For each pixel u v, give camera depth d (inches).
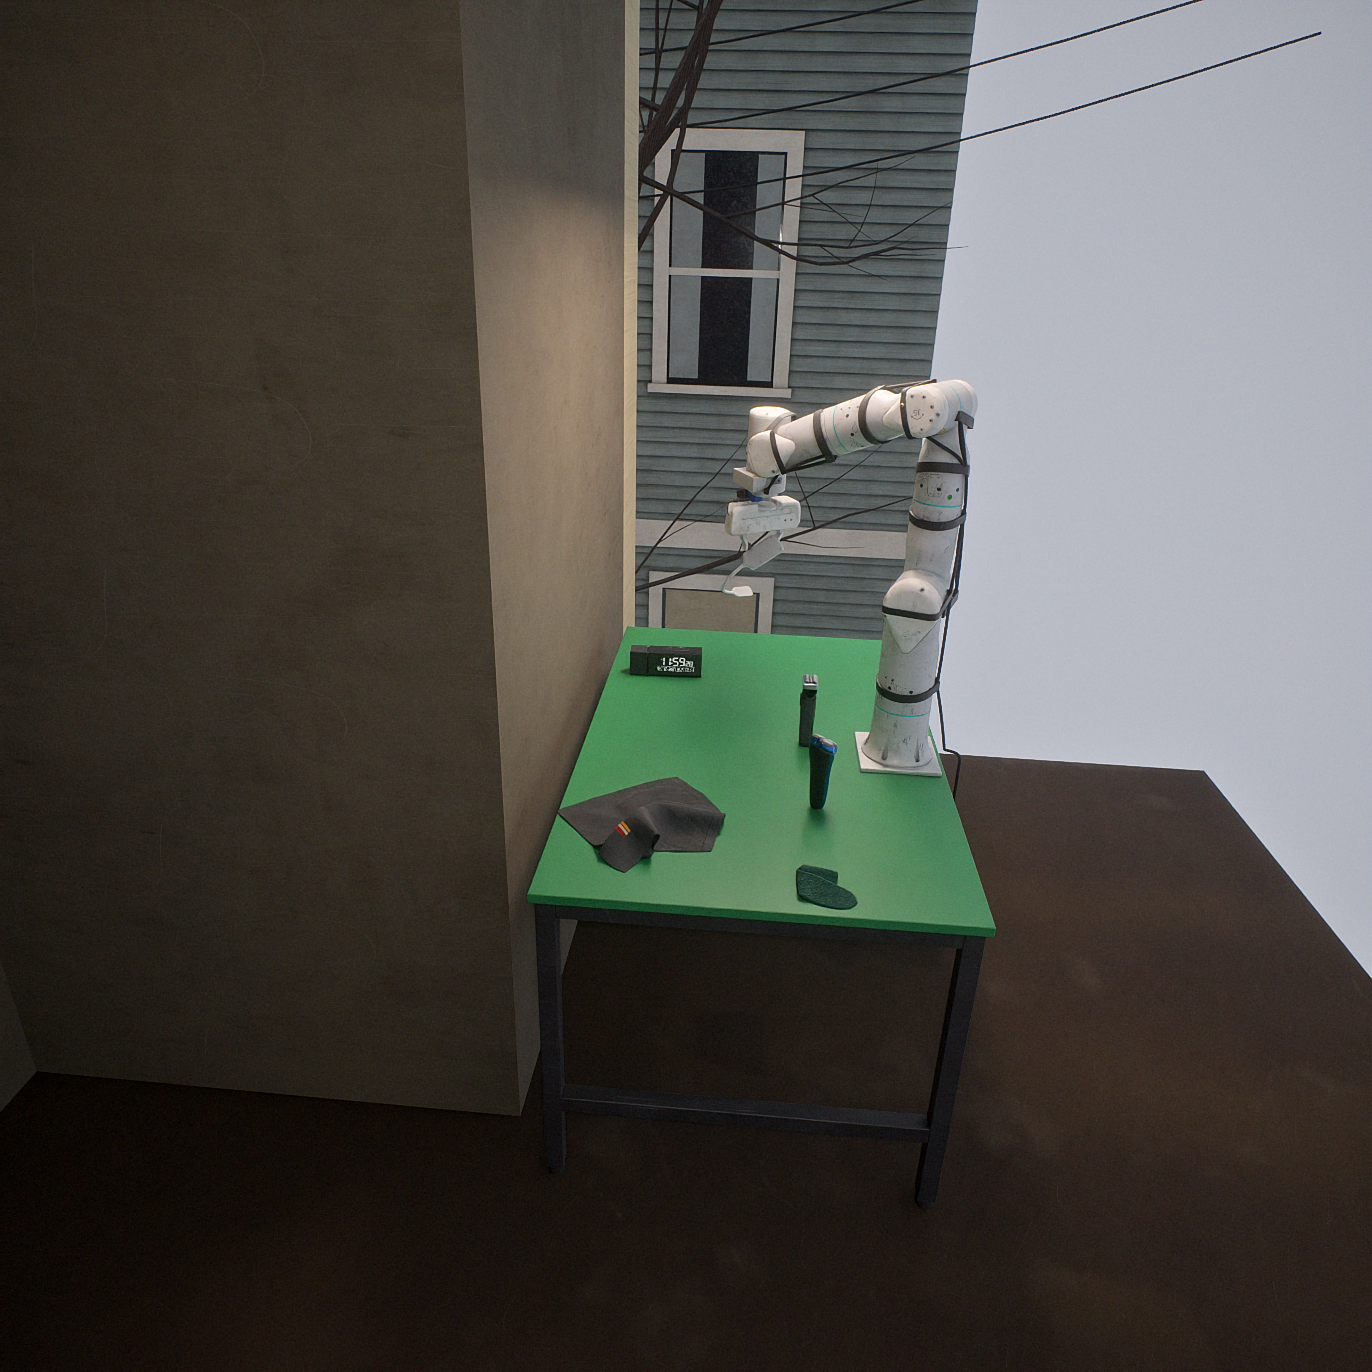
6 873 78.88
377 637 67.44
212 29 53.41
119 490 64.73
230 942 79.76
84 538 66.35
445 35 52.56
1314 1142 85.26
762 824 77.43
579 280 88.36
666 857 72.94
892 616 80.82
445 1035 81.82
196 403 61.90
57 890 79.13
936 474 78.52
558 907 69.19
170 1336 67.73
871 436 79.03
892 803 80.90
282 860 75.92
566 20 76.98
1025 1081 90.61
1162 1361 68.05
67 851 77.42
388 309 58.56
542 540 79.76
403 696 69.13
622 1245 74.77
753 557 95.96
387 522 64.00
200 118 55.25
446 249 56.92
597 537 106.77
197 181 56.60
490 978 78.89
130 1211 76.20
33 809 76.03
